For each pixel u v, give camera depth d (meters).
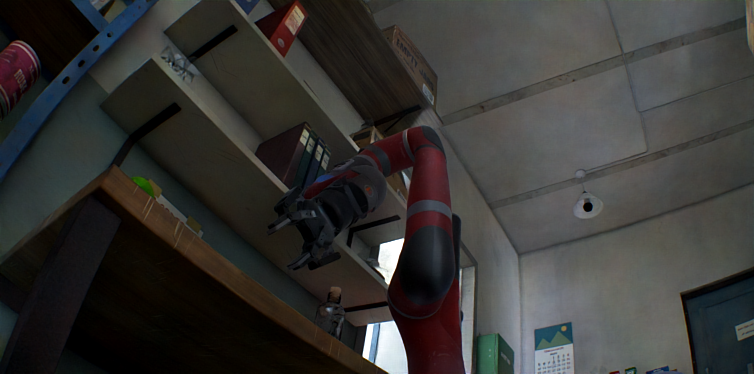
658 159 2.742
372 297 1.353
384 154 1.248
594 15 2.104
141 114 0.914
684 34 2.020
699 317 2.510
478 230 2.981
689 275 2.682
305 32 1.716
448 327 1.053
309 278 1.321
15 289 0.612
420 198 1.053
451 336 1.039
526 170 3.037
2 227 0.643
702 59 2.096
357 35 1.699
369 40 1.709
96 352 0.722
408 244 0.989
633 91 2.391
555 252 3.569
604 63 2.306
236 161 0.987
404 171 2.227
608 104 2.511
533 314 3.324
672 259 2.854
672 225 3.018
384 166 1.246
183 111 0.894
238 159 0.981
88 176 0.854
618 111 2.532
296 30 1.320
